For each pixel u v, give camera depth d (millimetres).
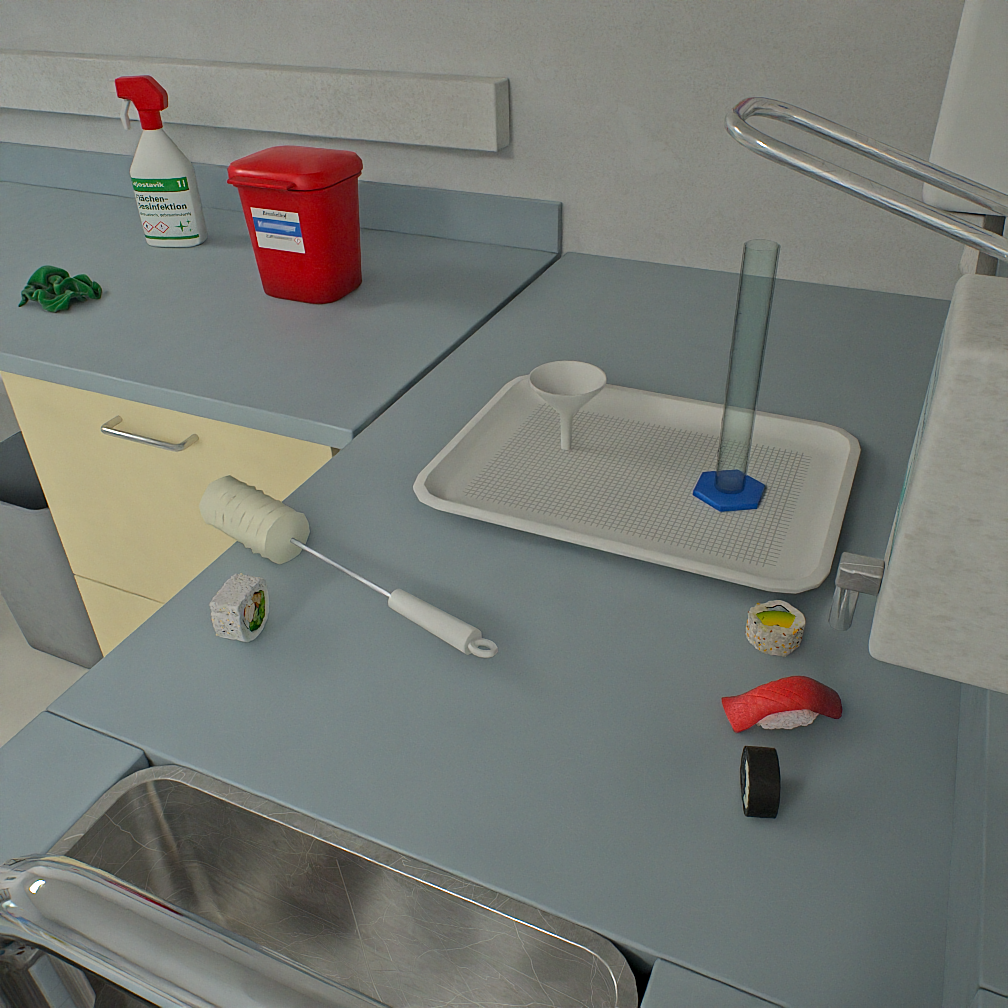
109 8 1648
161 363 1195
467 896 561
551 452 981
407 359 1189
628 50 1322
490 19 1380
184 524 1283
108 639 1540
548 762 643
